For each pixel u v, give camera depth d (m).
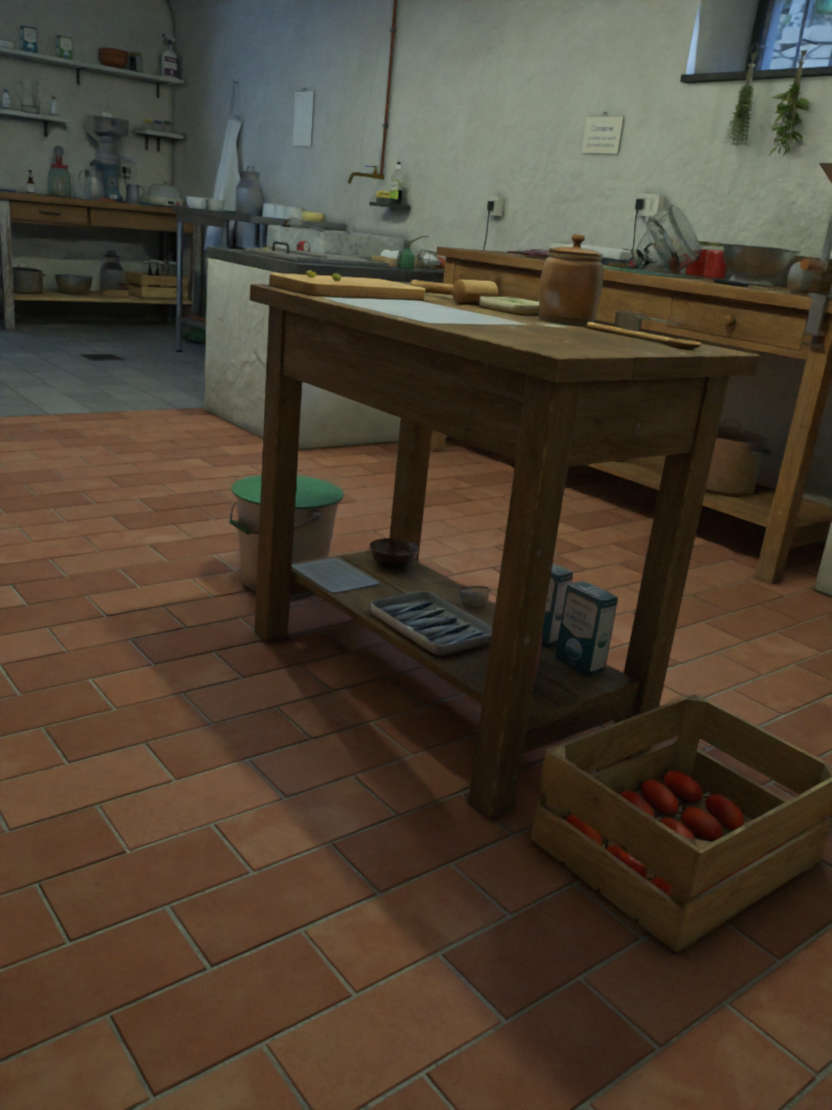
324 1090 1.083
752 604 2.714
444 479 3.689
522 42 4.135
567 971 1.295
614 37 3.752
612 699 1.748
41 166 6.450
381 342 1.674
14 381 4.639
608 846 1.496
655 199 3.654
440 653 1.796
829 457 3.283
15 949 1.236
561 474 1.424
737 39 3.634
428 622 1.921
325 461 3.768
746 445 3.131
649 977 1.299
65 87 6.383
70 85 6.397
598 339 1.578
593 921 1.395
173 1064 1.095
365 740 1.810
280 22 5.612
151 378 5.066
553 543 1.467
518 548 1.456
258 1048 1.129
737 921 1.425
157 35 6.632
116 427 3.961
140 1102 1.047
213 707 1.871
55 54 6.281
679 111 3.564
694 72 3.547
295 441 2.038
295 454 2.049
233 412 4.206
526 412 1.403
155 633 2.158
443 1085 1.104
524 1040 1.177
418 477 2.294
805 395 2.724
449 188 4.636
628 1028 1.212
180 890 1.370
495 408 1.464
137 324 7.021
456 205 4.614
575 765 1.554
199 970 1.233
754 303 2.818
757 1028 1.236
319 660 2.115
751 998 1.282
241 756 1.716
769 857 1.437
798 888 1.514
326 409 3.918
